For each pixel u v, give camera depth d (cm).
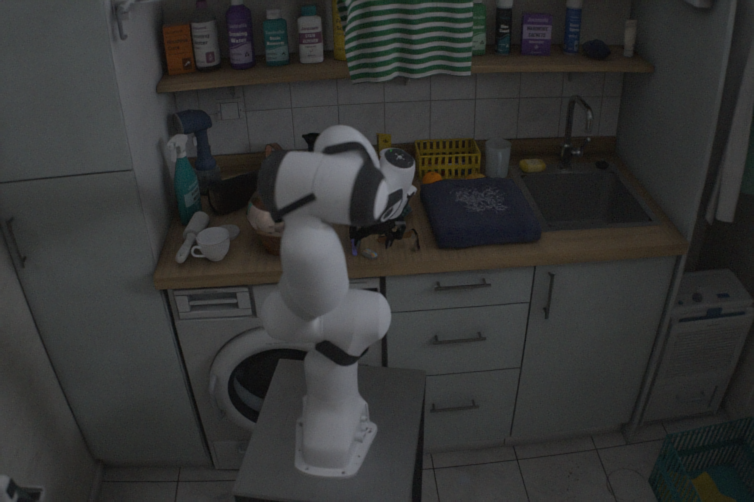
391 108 221.1
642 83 205.0
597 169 222.1
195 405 214.5
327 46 208.4
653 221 193.2
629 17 208.2
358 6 156.3
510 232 182.8
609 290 195.3
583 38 211.7
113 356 195.8
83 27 142.6
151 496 220.7
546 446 236.4
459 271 187.4
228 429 218.1
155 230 182.8
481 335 200.8
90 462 219.6
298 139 224.7
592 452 232.3
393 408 159.1
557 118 226.7
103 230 172.1
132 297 184.4
